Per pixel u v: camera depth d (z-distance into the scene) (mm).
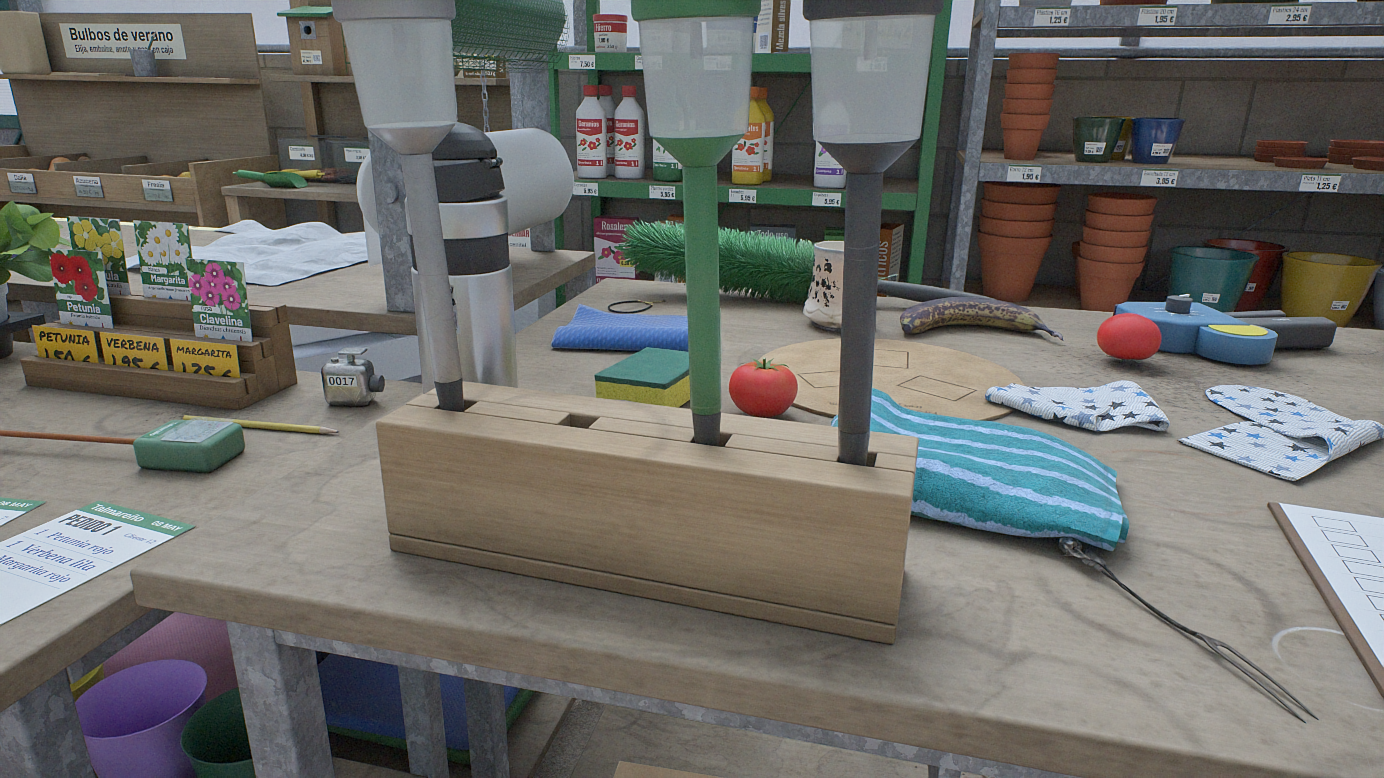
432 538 505
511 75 2398
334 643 517
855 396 429
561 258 1344
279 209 3015
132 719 1092
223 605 486
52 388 927
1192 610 472
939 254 2681
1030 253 2318
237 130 2975
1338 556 520
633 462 448
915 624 455
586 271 1374
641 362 774
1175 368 883
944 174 2601
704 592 461
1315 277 2069
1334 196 2375
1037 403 738
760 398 705
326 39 2738
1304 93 2315
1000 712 392
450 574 495
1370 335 1013
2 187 2843
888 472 434
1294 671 424
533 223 1251
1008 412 750
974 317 1008
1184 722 388
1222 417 752
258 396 897
